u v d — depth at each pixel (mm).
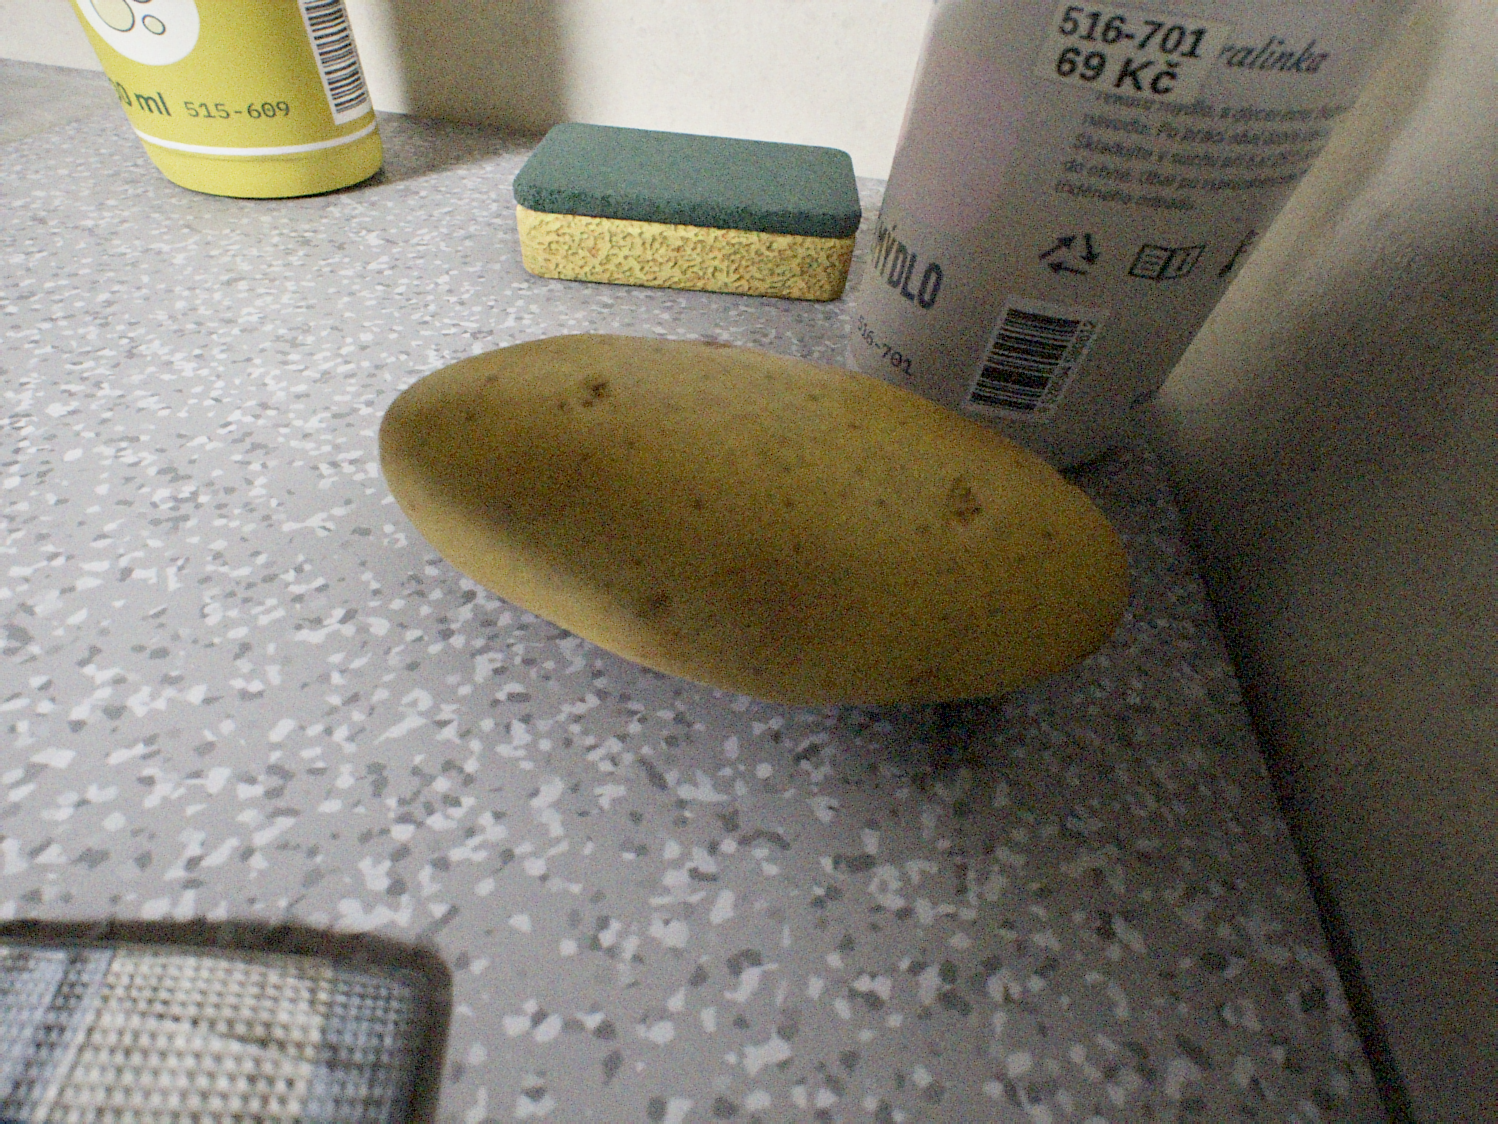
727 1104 90
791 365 120
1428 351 131
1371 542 134
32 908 98
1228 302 202
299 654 129
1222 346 200
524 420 102
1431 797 112
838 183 234
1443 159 138
